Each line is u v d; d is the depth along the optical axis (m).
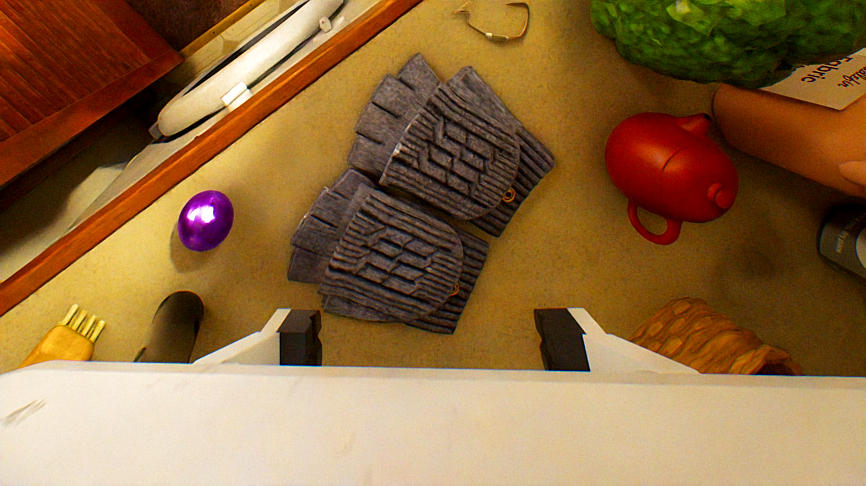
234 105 0.422
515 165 0.322
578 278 0.361
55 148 0.573
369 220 0.307
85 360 0.277
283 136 0.316
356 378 0.072
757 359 0.303
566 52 0.341
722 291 0.383
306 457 0.056
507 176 0.322
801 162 0.300
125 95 0.798
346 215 0.318
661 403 0.061
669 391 0.063
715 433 0.055
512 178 0.323
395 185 0.309
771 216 0.383
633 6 0.263
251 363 0.099
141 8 1.146
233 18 1.177
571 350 0.096
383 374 0.073
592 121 0.350
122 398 0.072
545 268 0.356
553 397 0.064
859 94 0.276
